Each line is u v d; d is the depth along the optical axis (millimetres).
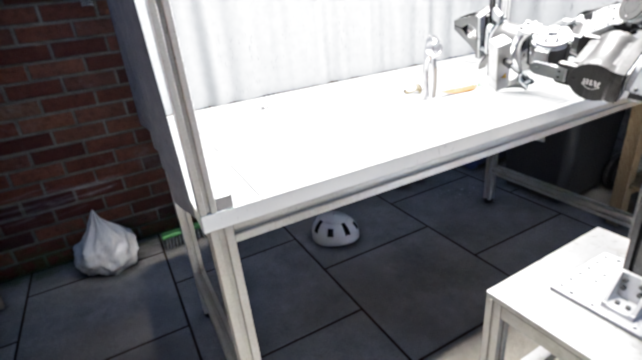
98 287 1869
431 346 1392
